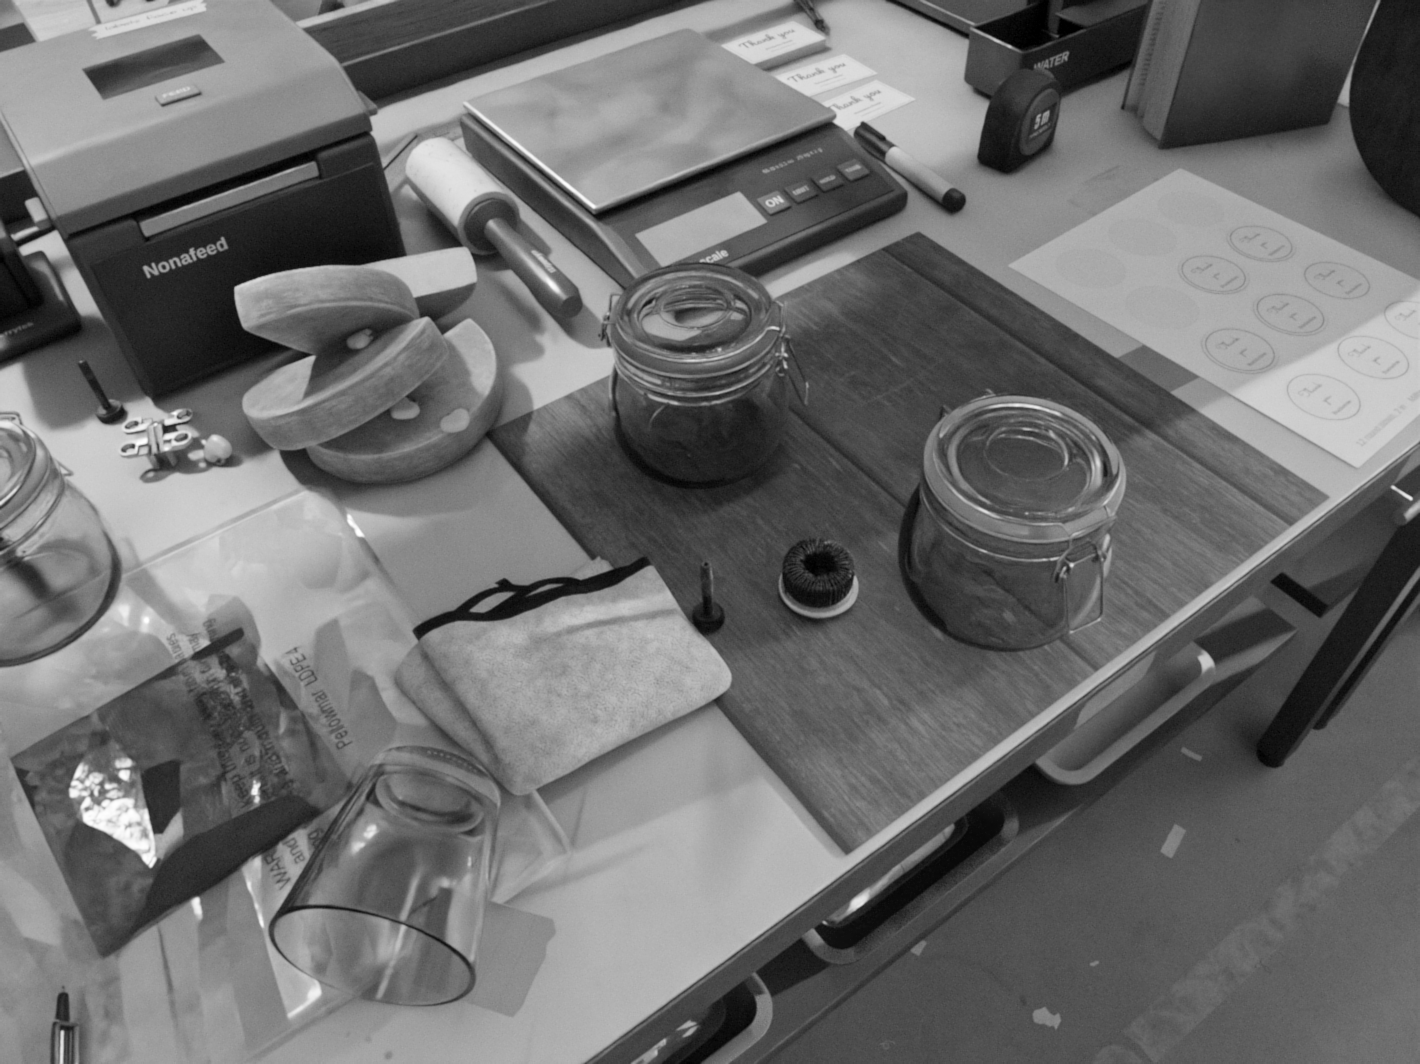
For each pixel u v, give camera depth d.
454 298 0.733
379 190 0.727
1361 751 1.526
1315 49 0.873
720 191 0.818
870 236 0.833
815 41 1.043
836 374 0.723
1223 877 1.409
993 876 1.195
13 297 0.771
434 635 0.537
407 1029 0.450
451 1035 0.448
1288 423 0.681
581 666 0.529
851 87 0.999
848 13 1.109
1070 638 0.574
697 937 0.474
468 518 0.646
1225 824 1.459
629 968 0.465
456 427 0.653
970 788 0.522
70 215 0.623
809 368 0.728
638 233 0.786
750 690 0.558
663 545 0.626
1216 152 0.906
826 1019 1.305
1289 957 1.336
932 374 0.721
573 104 0.887
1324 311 0.757
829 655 0.571
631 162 0.821
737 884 0.489
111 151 0.638
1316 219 0.835
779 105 0.875
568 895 0.488
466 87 1.022
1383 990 1.304
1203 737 1.550
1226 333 0.742
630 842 0.505
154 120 0.651
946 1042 1.284
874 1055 1.277
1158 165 0.894
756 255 0.790
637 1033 0.450
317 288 0.615
